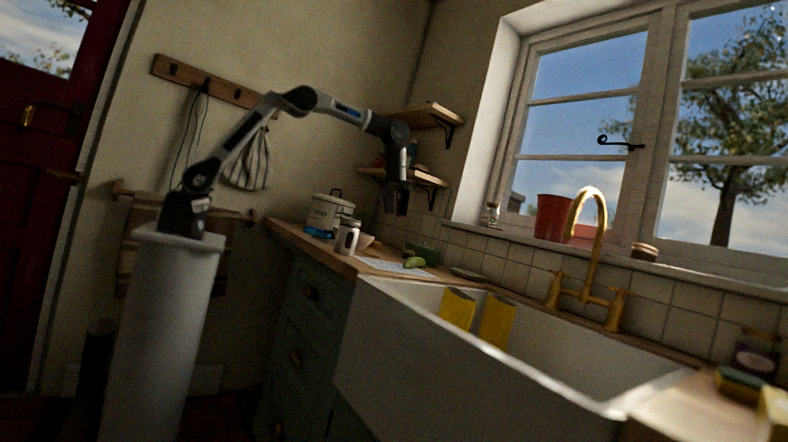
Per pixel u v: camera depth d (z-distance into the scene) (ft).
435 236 4.994
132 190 4.153
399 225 5.747
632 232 3.485
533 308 3.147
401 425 1.874
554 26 4.859
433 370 1.785
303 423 3.030
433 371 1.784
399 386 1.961
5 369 3.593
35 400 3.655
